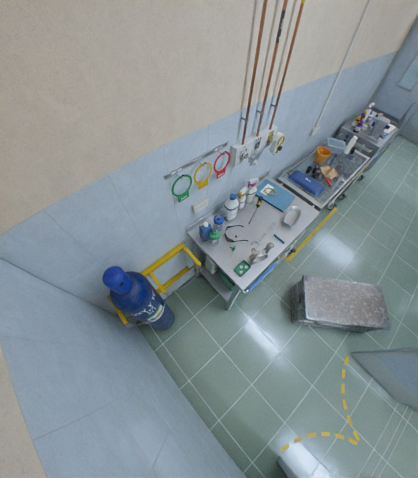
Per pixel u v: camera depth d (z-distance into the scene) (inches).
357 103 86.18
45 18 13.28
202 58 25.00
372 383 62.54
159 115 26.78
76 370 23.31
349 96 72.59
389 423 55.70
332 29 38.02
